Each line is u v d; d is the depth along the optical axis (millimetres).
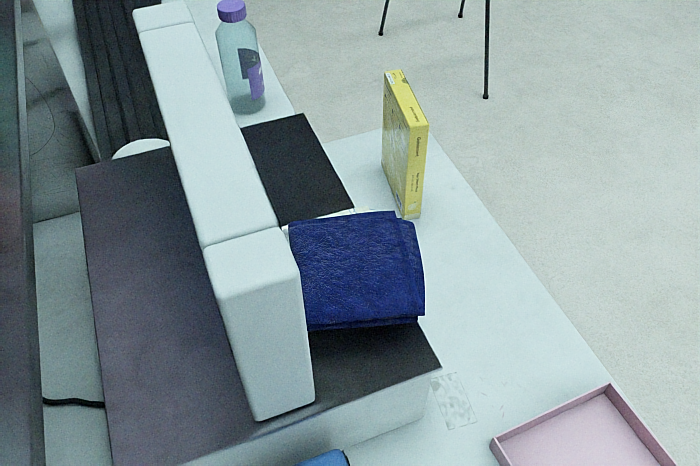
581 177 2216
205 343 609
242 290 410
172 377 585
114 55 1119
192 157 496
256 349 464
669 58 2715
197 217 452
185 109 538
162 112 539
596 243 2008
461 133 2387
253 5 3064
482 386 717
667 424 1596
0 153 456
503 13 2987
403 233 650
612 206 2118
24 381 331
